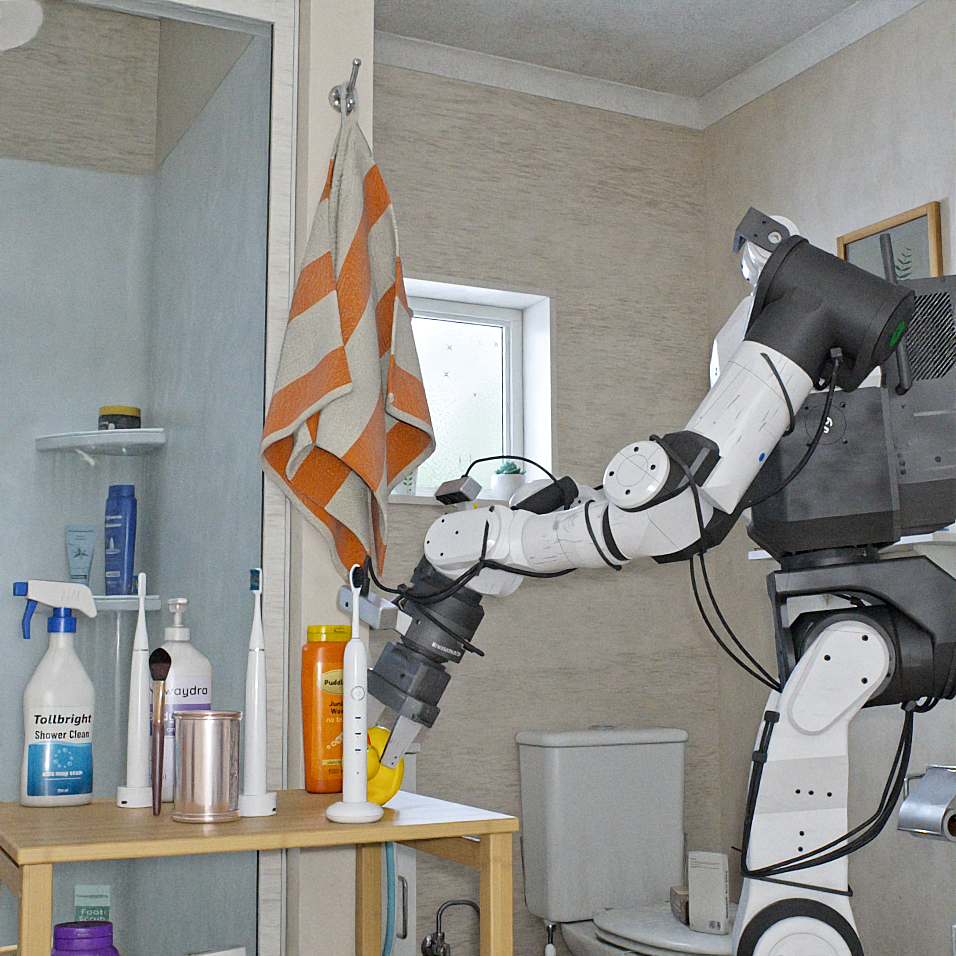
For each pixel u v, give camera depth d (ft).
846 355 4.617
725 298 11.109
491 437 10.816
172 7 6.278
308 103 6.293
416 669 4.968
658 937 8.273
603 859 9.588
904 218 9.202
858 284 4.519
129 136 9.244
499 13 9.766
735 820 10.599
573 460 10.549
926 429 4.972
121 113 9.237
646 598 10.702
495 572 5.102
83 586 5.236
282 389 5.961
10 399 8.656
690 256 11.315
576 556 4.744
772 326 4.564
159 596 8.245
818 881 4.961
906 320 4.593
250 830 4.407
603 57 10.505
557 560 4.812
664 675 10.691
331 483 5.967
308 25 6.365
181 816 4.606
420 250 10.163
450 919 9.617
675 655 10.761
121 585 8.411
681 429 11.055
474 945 9.676
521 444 10.827
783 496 4.996
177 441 8.110
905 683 5.024
